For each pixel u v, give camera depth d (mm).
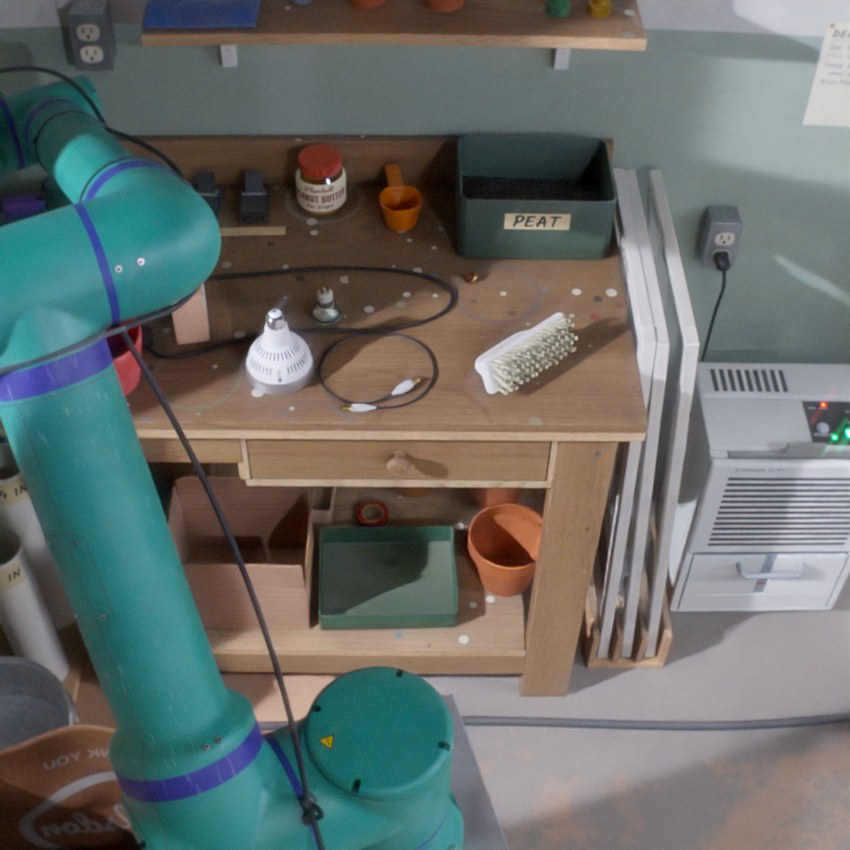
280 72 1998
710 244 2203
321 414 1791
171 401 1802
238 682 2428
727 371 2309
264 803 1279
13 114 1603
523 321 1923
